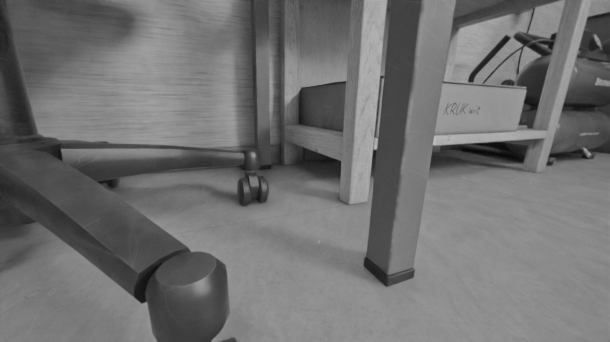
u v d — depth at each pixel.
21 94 0.244
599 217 0.415
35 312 0.210
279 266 0.277
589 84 0.734
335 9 0.725
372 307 0.222
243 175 0.631
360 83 0.397
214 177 0.610
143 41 0.570
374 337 0.193
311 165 0.749
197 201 0.458
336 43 0.752
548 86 0.656
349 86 0.417
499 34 1.038
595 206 0.463
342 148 0.453
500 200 0.486
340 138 0.456
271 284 0.248
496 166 0.774
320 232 0.352
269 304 0.223
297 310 0.217
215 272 0.121
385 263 0.245
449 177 0.642
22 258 0.283
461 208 0.444
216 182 0.571
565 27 0.617
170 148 0.344
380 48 0.396
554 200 0.490
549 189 0.558
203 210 0.419
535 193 0.530
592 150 1.079
